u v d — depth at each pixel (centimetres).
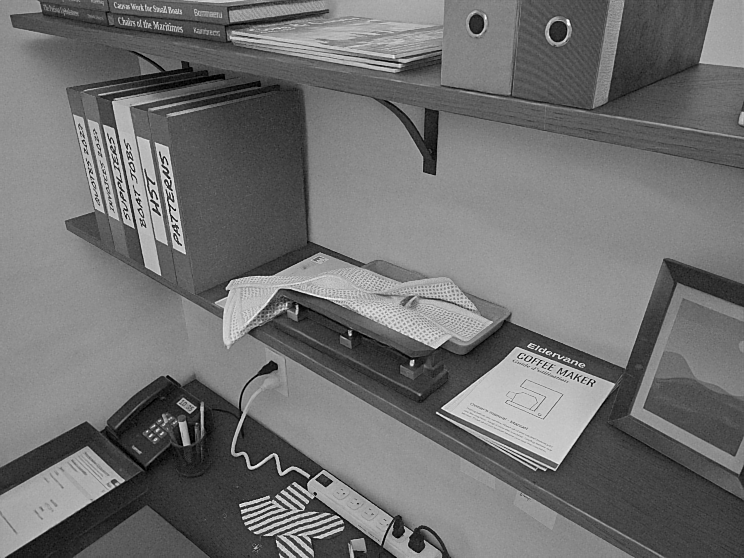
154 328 167.8
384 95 62.5
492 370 85.1
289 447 156.8
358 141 105.2
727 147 43.8
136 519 134.9
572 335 90.8
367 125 102.5
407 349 78.5
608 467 70.5
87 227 130.0
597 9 46.7
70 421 157.8
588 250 84.1
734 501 66.2
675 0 55.6
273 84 114.2
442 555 129.3
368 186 107.5
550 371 84.3
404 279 106.1
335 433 143.7
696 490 67.5
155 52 86.9
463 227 96.9
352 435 139.3
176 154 93.9
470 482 118.0
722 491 67.4
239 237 108.2
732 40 64.6
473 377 85.0
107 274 152.5
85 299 150.3
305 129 112.9
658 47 56.2
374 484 140.6
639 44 52.7
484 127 87.9
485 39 53.6
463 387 83.1
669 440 71.1
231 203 104.6
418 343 83.0
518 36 51.5
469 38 54.6
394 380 82.0
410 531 130.4
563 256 87.0
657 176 74.6
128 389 167.8
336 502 137.6
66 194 139.0
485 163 90.0
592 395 79.8
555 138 81.4
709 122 46.2
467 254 98.3
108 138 105.2
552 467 69.2
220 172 100.9
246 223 108.4
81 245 145.3
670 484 68.3
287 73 70.7
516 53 52.2
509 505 113.1
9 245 133.5
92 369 157.7
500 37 52.6
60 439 152.3
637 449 72.9
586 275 85.7
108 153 107.3
